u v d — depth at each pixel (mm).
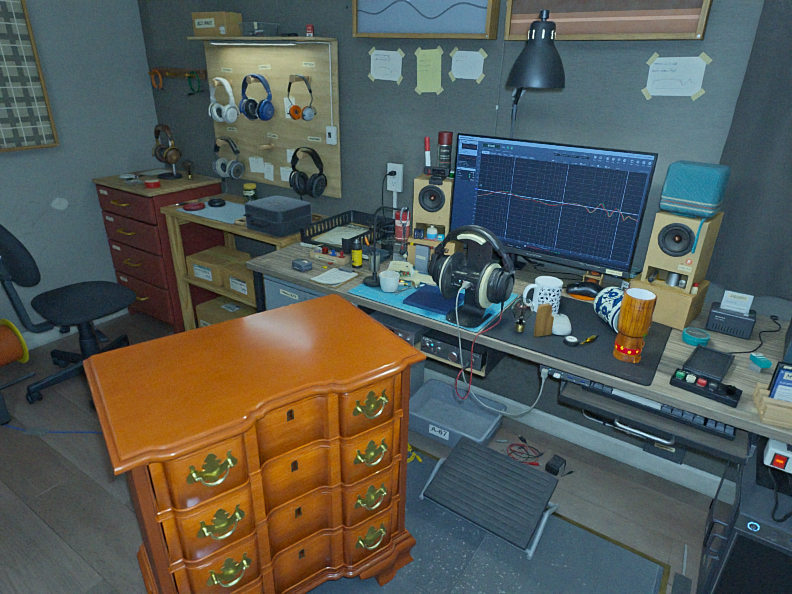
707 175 1350
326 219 2221
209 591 1160
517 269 1886
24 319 2136
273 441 1166
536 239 1647
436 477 1847
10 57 2283
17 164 2458
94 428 2150
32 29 2375
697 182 1370
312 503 1314
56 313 2158
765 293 1532
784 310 1570
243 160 2640
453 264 1485
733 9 1399
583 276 1760
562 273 1871
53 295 2302
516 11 1650
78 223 2757
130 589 1508
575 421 2109
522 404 2222
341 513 1368
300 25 2202
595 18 1533
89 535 1673
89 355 2384
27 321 2146
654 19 1457
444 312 1531
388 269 1831
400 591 1523
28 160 2492
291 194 2575
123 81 2768
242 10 2351
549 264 1941
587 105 1682
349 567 1440
